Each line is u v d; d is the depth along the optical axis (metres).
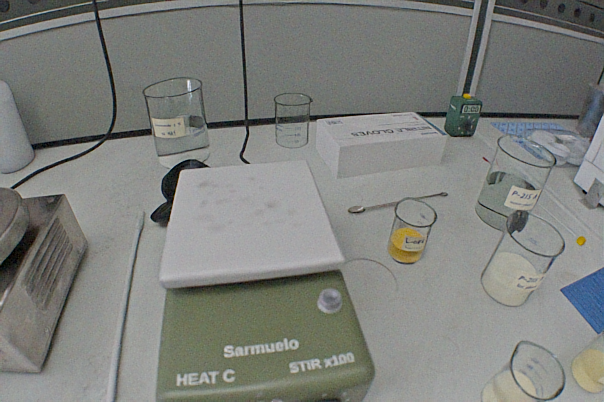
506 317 0.339
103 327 0.318
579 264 0.401
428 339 0.322
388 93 0.766
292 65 0.687
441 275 0.396
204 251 0.278
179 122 0.529
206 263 0.267
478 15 0.673
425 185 0.562
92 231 0.444
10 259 0.266
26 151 0.589
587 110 0.771
